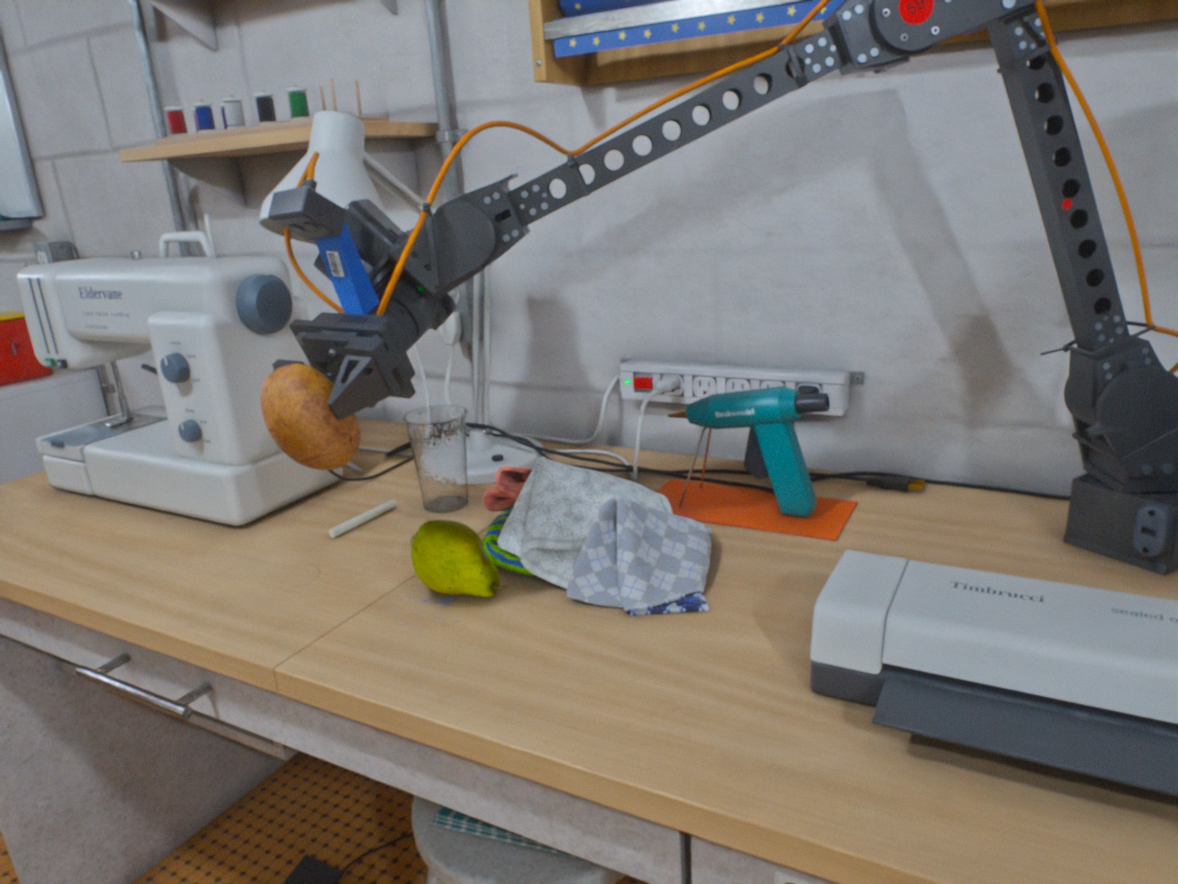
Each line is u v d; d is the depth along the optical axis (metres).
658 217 1.104
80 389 1.806
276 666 0.704
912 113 0.923
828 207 0.997
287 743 0.766
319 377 0.662
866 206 0.976
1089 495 0.796
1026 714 0.533
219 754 1.574
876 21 0.638
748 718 0.598
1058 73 0.668
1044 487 0.977
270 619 0.780
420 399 1.406
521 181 1.185
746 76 0.678
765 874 0.540
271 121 1.215
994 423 0.982
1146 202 0.845
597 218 1.146
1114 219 0.863
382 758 0.702
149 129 1.521
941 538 0.854
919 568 0.643
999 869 0.457
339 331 0.688
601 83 1.075
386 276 0.755
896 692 0.564
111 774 1.385
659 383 1.102
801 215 1.015
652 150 0.699
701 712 0.608
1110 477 0.779
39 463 1.747
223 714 0.805
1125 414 0.731
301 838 1.517
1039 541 0.833
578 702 0.629
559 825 0.621
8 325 1.715
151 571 0.897
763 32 0.959
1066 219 0.704
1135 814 0.488
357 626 0.758
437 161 1.242
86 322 1.051
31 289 1.076
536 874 0.837
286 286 0.979
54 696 1.289
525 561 0.795
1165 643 0.526
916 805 0.507
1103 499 0.785
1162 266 0.856
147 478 1.039
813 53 0.671
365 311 0.711
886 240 0.977
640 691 0.637
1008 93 0.700
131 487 1.064
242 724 0.794
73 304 1.053
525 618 0.753
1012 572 0.776
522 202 0.716
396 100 1.244
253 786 1.653
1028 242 0.908
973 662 0.556
